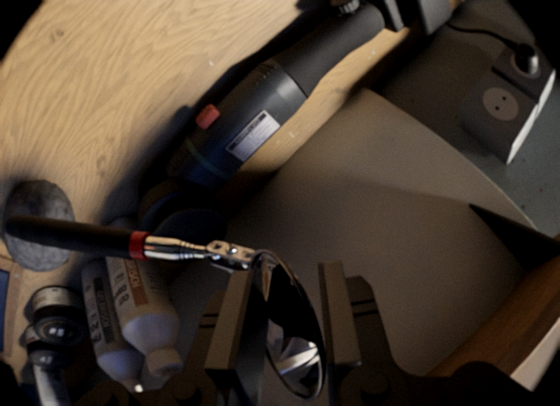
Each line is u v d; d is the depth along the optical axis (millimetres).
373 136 332
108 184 270
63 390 343
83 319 313
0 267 219
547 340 148
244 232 393
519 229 163
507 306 165
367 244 297
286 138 364
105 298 288
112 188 276
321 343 61
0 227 202
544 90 191
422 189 280
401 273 267
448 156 272
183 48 218
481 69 294
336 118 370
